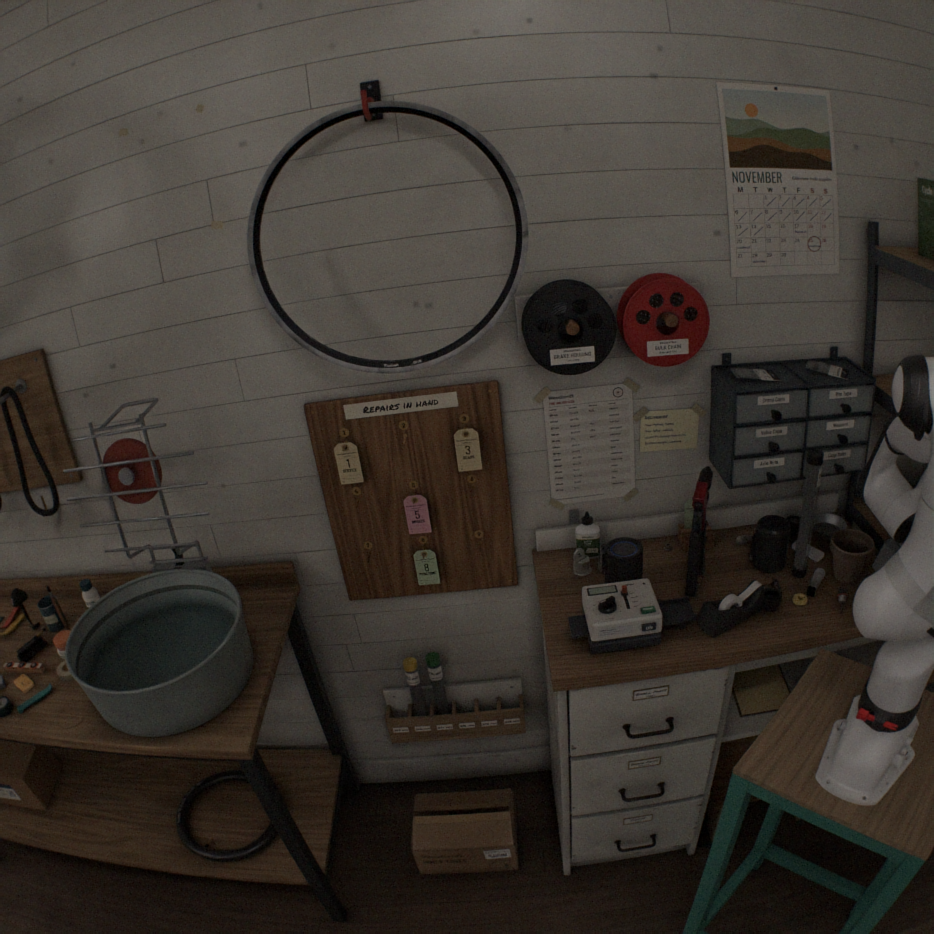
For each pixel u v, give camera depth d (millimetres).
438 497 1702
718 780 1781
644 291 1397
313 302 1497
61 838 1702
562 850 1780
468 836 1795
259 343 1535
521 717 1966
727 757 1851
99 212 1368
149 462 1415
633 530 1753
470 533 1749
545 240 1446
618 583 1474
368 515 1721
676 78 1273
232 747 1281
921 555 832
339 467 1636
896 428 1024
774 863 1683
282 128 1315
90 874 1794
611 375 1588
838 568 1468
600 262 1469
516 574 1809
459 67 1268
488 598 1864
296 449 1658
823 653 1295
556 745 1667
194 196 1372
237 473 1683
